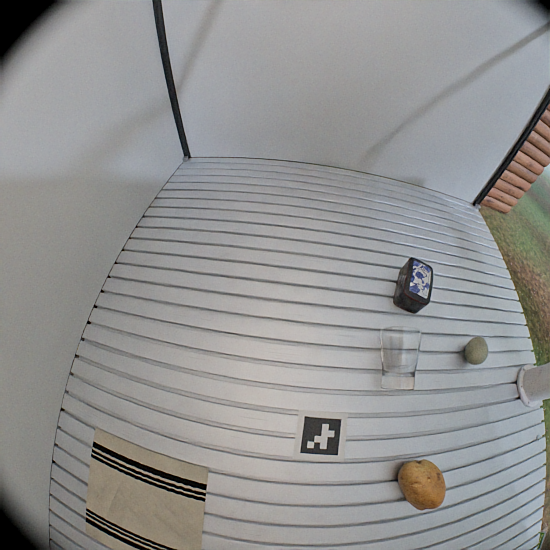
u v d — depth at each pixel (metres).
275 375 0.396
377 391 0.401
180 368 0.393
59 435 0.257
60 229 0.296
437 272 0.553
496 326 0.481
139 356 0.384
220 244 0.541
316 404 0.374
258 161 0.746
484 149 0.561
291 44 0.406
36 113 0.160
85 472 0.236
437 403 0.379
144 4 0.224
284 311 0.463
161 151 0.584
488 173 0.636
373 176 0.760
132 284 0.460
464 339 0.457
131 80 0.343
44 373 0.261
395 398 0.385
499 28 0.214
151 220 0.568
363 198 0.681
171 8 0.277
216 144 0.708
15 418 0.169
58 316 0.310
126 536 0.187
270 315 0.456
